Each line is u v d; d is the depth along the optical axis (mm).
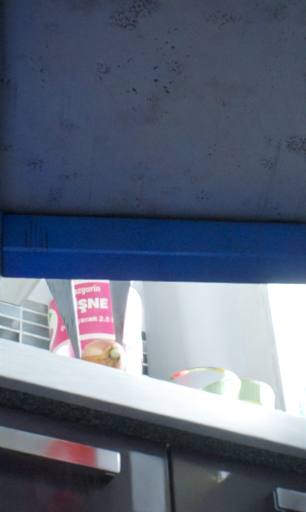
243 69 669
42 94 676
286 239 765
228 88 680
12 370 941
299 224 775
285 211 770
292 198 760
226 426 1023
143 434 1034
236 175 739
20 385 946
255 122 703
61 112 688
